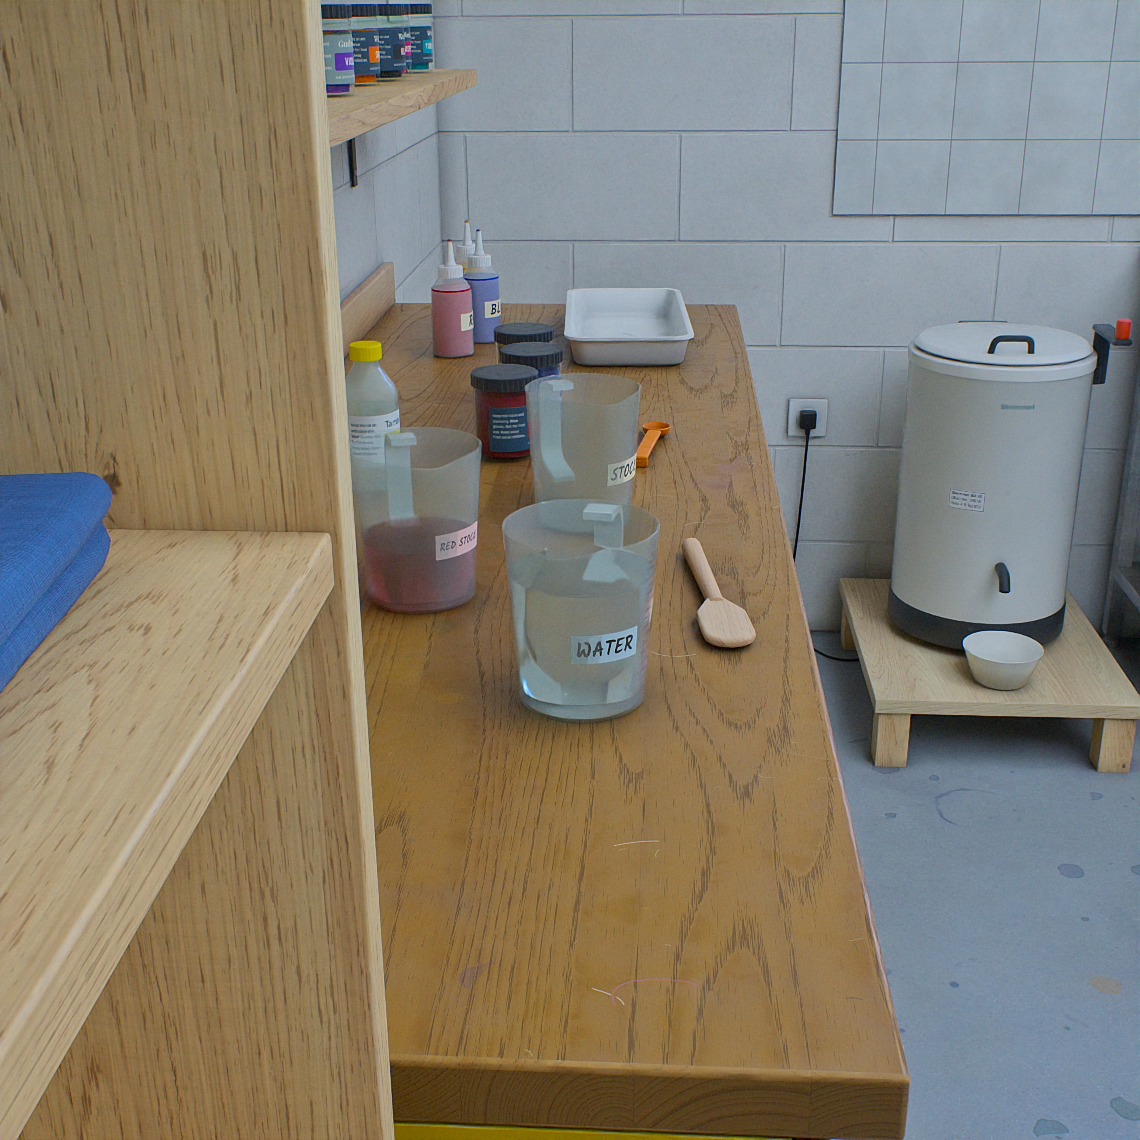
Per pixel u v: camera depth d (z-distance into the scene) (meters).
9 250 0.497
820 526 3.291
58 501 0.454
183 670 0.417
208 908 0.592
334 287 0.507
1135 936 2.277
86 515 0.457
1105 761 2.752
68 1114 0.637
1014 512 2.767
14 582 0.402
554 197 3.063
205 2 0.463
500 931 0.800
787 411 3.198
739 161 3.011
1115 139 2.939
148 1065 0.624
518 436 1.603
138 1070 0.625
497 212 3.082
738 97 2.965
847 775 2.757
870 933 0.796
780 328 3.132
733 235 3.067
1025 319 3.090
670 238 3.078
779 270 3.087
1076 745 2.861
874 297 3.094
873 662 2.877
